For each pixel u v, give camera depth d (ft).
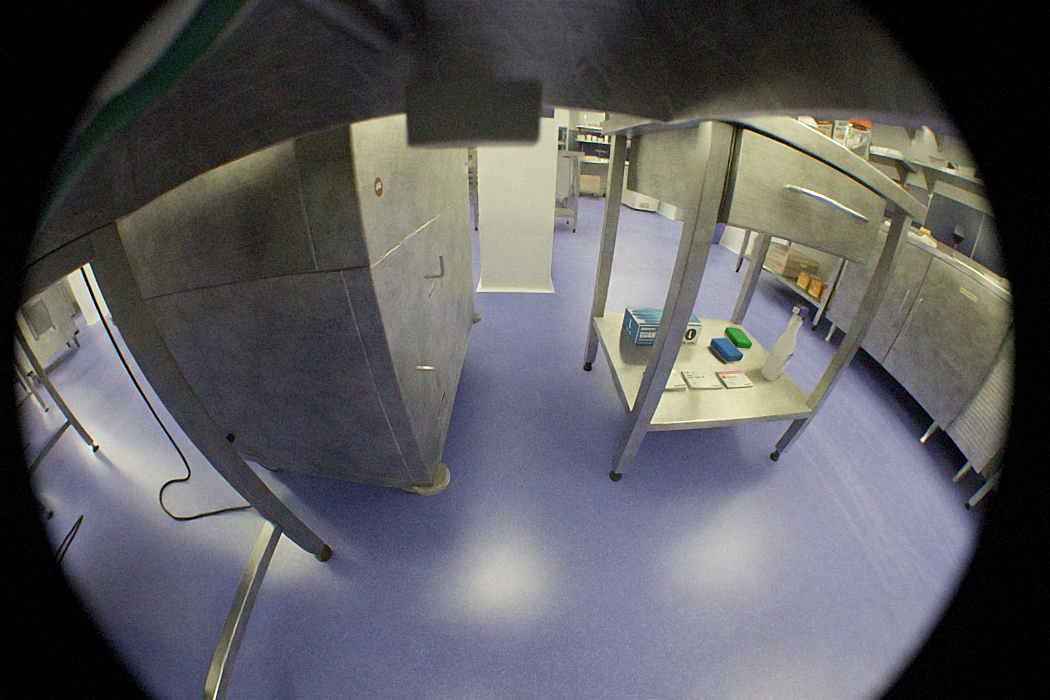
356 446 1.718
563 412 3.384
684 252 1.438
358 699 1.084
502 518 2.359
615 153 2.443
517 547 2.149
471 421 3.260
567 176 14.482
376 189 1.018
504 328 4.866
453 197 2.377
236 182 0.804
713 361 2.811
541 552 2.113
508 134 0.362
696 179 1.226
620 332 3.231
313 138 0.760
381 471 1.872
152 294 1.054
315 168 0.824
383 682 1.223
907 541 1.316
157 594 1.097
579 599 1.791
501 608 1.748
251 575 1.126
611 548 2.112
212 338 1.248
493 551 2.117
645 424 2.152
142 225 0.809
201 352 1.309
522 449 2.964
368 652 1.379
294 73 0.428
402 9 0.374
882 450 2.403
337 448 1.748
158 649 0.724
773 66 0.190
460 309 2.974
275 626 1.350
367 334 1.236
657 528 2.218
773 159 0.999
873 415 2.966
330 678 1.158
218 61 0.338
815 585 1.454
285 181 0.836
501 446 2.992
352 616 1.574
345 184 0.870
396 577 1.881
